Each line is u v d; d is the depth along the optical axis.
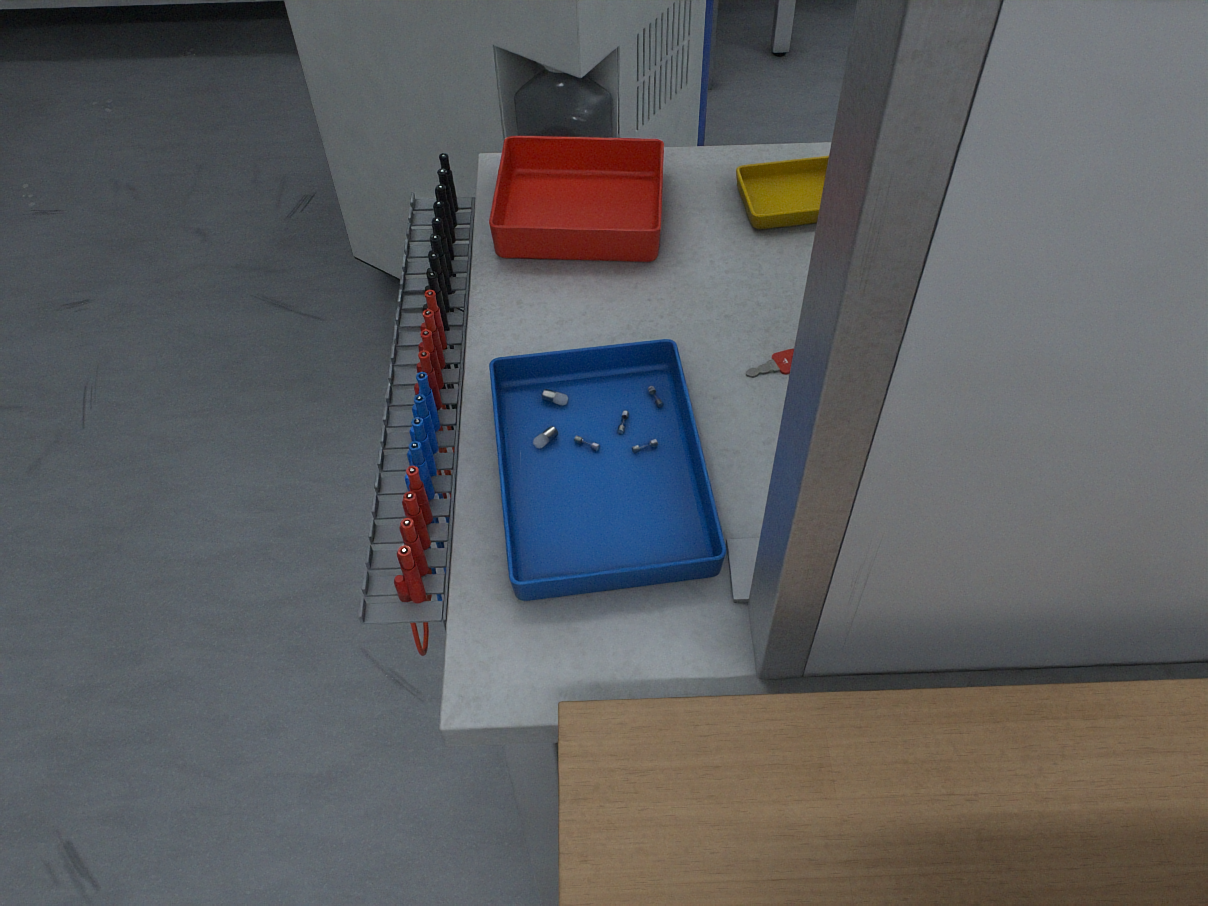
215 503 1.773
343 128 1.748
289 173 2.302
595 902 0.561
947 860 0.571
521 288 0.929
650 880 0.567
